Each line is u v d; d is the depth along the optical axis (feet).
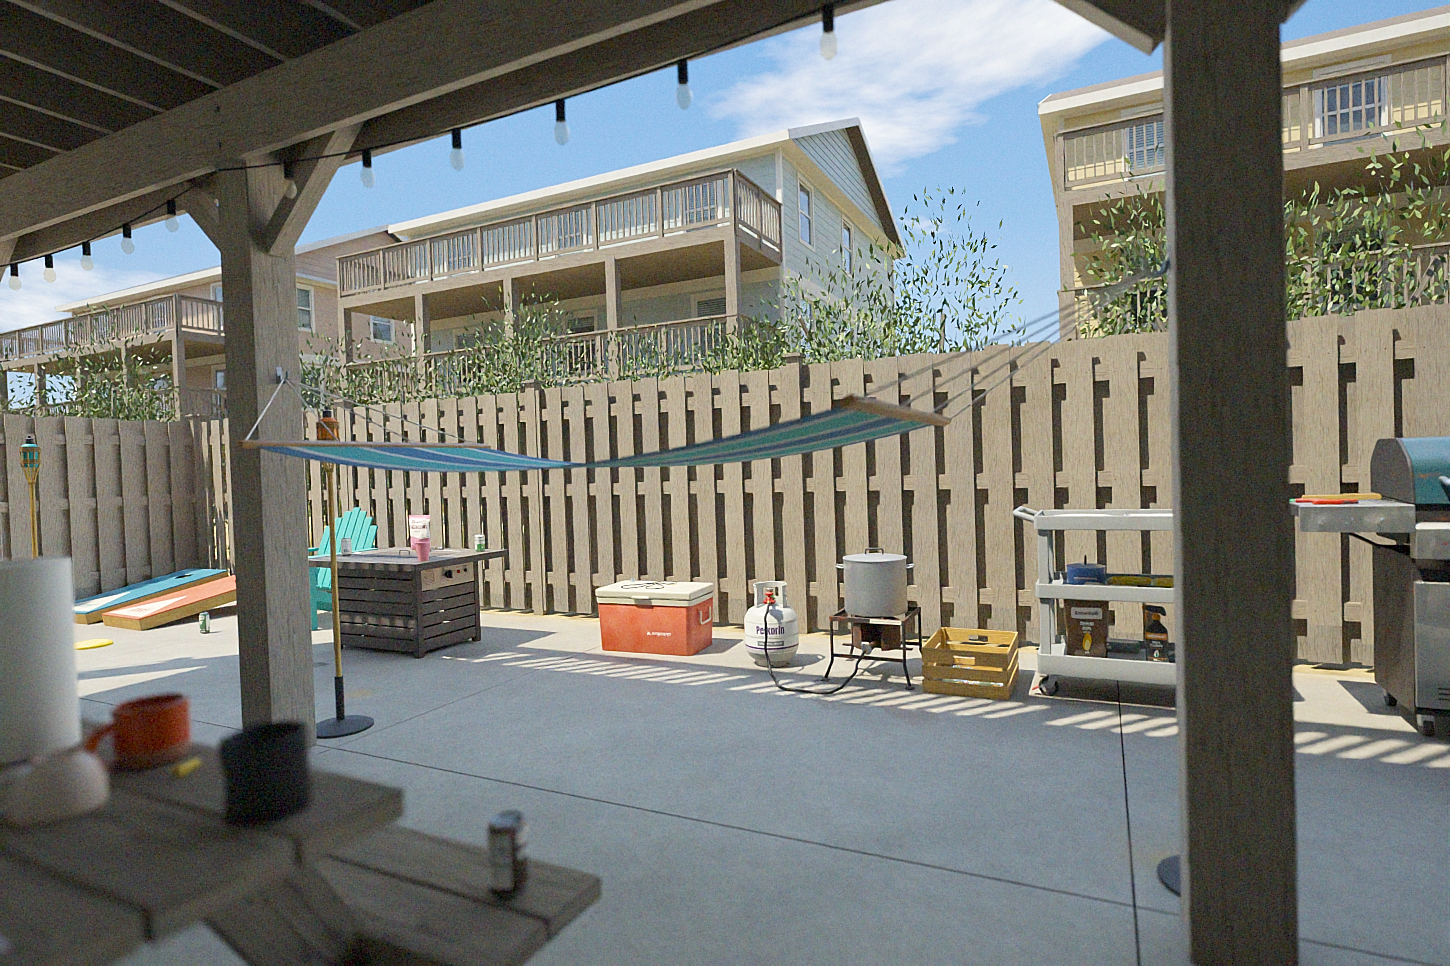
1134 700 11.608
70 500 23.312
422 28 8.475
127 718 3.382
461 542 21.379
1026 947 5.852
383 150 9.972
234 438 10.423
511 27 7.925
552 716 11.781
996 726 10.687
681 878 7.003
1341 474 12.706
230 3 8.789
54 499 22.957
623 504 18.949
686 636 15.230
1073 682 12.632
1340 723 10.355
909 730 10.644
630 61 8.219
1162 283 19.373
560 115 7.615
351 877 4.396
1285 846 5.322
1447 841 7.199
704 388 17.847
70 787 2.952
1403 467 9.923
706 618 15.908
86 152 11.592
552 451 19.868
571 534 19.920
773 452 8.020
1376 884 6.534
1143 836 7.485
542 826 8.126
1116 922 6.127
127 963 6.029
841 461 16.637
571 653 15.831
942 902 6.484
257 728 3.043
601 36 7.525
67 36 9.617
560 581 19.890
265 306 10.322
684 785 9.054
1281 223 5.218
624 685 13.345
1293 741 5.290
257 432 10.204
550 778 9.395
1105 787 8.614
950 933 6.057
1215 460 5.431
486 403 20.809
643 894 6.761
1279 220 5.222
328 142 9.678
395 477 22.449
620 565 19.275
